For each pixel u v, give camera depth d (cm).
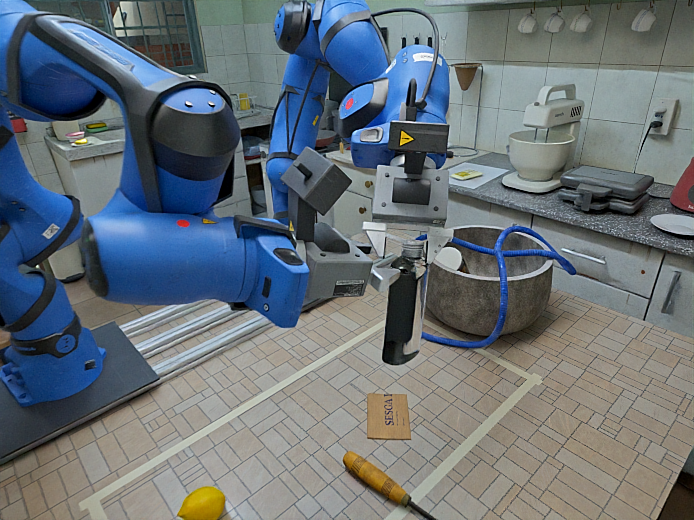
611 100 170.8
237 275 42.7
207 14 319.4
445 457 80.0
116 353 104.0
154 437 86.5
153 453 83.2
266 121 315.2
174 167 40.2
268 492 75.4
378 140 59.8
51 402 90.8
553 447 81.0
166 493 75.9
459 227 124.2
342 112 69.0
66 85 48.4
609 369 98.2
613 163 177.4
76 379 92.7
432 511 71.3
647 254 132.3
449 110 226.4
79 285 291.6
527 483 75.0
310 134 111.1
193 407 93.0
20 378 91.6
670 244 123.8
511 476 76.2
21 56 45.9
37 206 79.2
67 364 91.1
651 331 109.2
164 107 38.2
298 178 46.0
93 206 262.8
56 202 83.5
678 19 148.5
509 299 99.9
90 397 91.6
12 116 256.2
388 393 94.4
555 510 70.7
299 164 43.7
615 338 107.4
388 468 78.5
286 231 45.1
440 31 215.7
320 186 43.8
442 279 105.0
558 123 158.5
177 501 74.5
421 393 94.0
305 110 108.2
